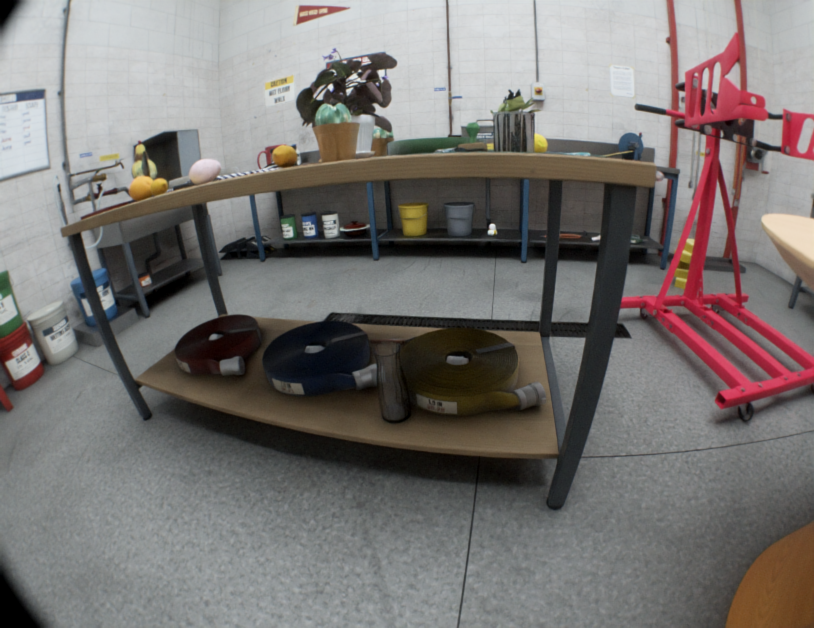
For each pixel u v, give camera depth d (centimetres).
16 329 88.2
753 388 85.9
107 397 102.1
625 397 110.4
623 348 140.4
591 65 225.1
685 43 197.0
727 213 134.1
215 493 72.8
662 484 74.2
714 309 165.0
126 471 70.9
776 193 220.8
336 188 302.1
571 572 56.6
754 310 166.7
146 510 60.8
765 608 28.1
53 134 109.0
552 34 219.0
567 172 41.0
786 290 195.4
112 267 183.7
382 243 319.0
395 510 75.0
